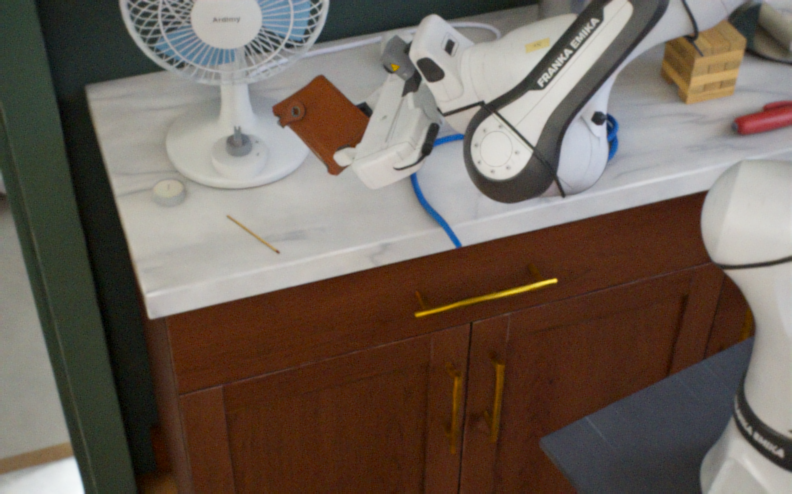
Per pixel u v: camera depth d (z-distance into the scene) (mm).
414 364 1680
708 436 1304
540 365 1792
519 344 1743
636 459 1280
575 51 1142
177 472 1977
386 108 1361
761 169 1026
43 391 2419
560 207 1550
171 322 1472
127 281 1966
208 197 1535
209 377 1556
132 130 1634
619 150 1624
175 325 1477
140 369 2102
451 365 1697
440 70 1270
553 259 1640
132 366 2091
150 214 1509
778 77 1758
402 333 1630
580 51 1142
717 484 1206
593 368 1842
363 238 1485
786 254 1003
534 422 1878
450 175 1578
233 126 1570
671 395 1346
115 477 2159
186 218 1505
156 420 2197
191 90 1704
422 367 1701
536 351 1767
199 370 1541
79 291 1861
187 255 1456
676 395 1346
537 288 1601
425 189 1556
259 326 1528
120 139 1619
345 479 1804
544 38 1230
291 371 1602
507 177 1165
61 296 1855
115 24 1667
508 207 1533
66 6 1626
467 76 1274
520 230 1552
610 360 1844
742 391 1167
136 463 2252
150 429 2193
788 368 1081
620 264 1696
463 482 1903
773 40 1820
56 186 1724
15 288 2630
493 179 1171
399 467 1832
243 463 1699
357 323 1587
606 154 1271
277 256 1458
